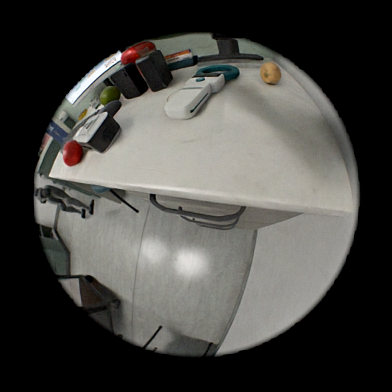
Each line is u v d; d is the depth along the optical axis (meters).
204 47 0.257
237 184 0.104
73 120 0.670
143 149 0.148
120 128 0.181
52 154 0.547
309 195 0.083
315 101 0.119
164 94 0.198
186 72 0.232
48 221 1.262
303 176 0.090
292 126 0.108
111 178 0.149
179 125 0.147
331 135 0.089
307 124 0.104
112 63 0.206
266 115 0.122
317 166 0.087
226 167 0.112
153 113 0.176
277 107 0.123
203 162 0.119
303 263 0.159
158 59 0.148
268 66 0.107
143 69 0.148
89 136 0.133
